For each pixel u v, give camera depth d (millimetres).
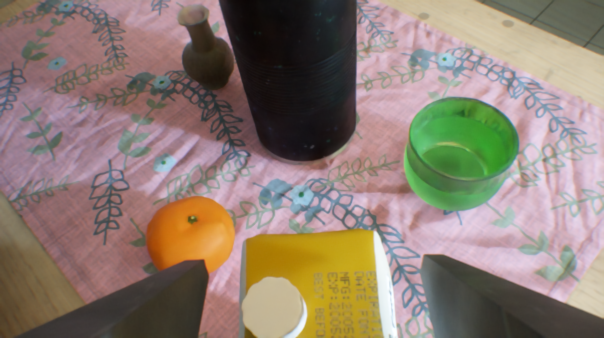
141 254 394
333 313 161
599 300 338
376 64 489
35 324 370
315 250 174
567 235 366
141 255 393
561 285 345
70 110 496
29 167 459
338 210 398
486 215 382
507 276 353
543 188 390
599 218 371
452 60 482
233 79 498
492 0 1804
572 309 87
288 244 176
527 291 101
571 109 432
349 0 304
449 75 471
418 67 481
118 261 392
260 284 159
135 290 112
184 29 553
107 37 559
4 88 526
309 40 304
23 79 532
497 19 510
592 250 357
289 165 429
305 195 409
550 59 470
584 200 381
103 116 486
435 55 488
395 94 464
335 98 364
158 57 528
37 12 601
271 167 430
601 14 1703
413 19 522
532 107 438
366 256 171
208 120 468
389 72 481
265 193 415
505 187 394
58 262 397
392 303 181
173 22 562
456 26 511
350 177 415
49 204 432
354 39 344
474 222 380
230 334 349
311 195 409
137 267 387
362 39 513
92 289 381
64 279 389
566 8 1738
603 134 414
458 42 495
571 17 1710
